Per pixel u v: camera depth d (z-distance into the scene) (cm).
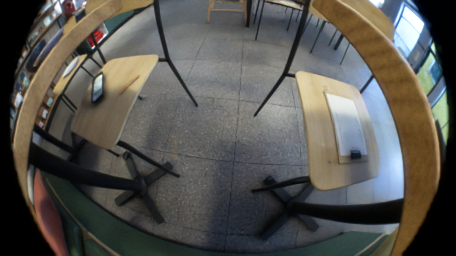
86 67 117.7
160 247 35.8
